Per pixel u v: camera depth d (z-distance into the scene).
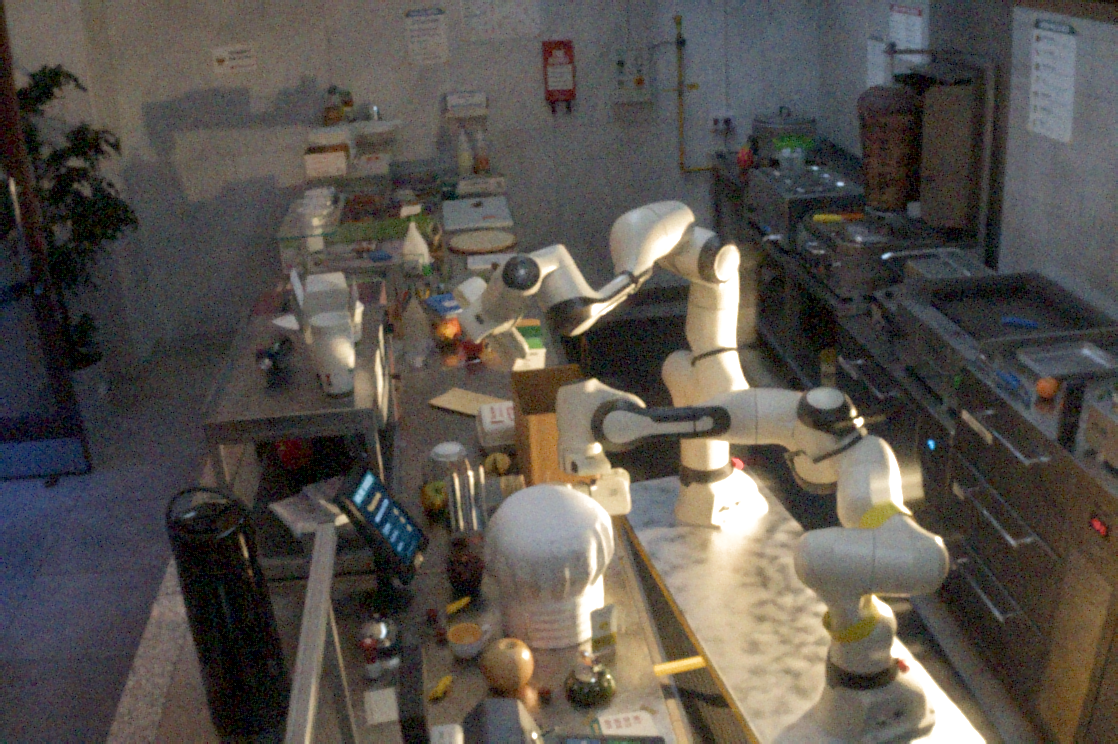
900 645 2.033
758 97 5.935
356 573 2.205
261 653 1.710
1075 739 2.497
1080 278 3.521
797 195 4.715
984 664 3.130
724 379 2.333
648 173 6.038
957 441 3.138
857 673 1.759
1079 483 2.455
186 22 5.420
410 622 2.033
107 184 4.672
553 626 1.920
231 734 1.746
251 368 2.286
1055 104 3.534
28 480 4.608
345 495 1.950
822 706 1.840
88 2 5.064
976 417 2.908
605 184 6.035
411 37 5.598
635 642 1.946
